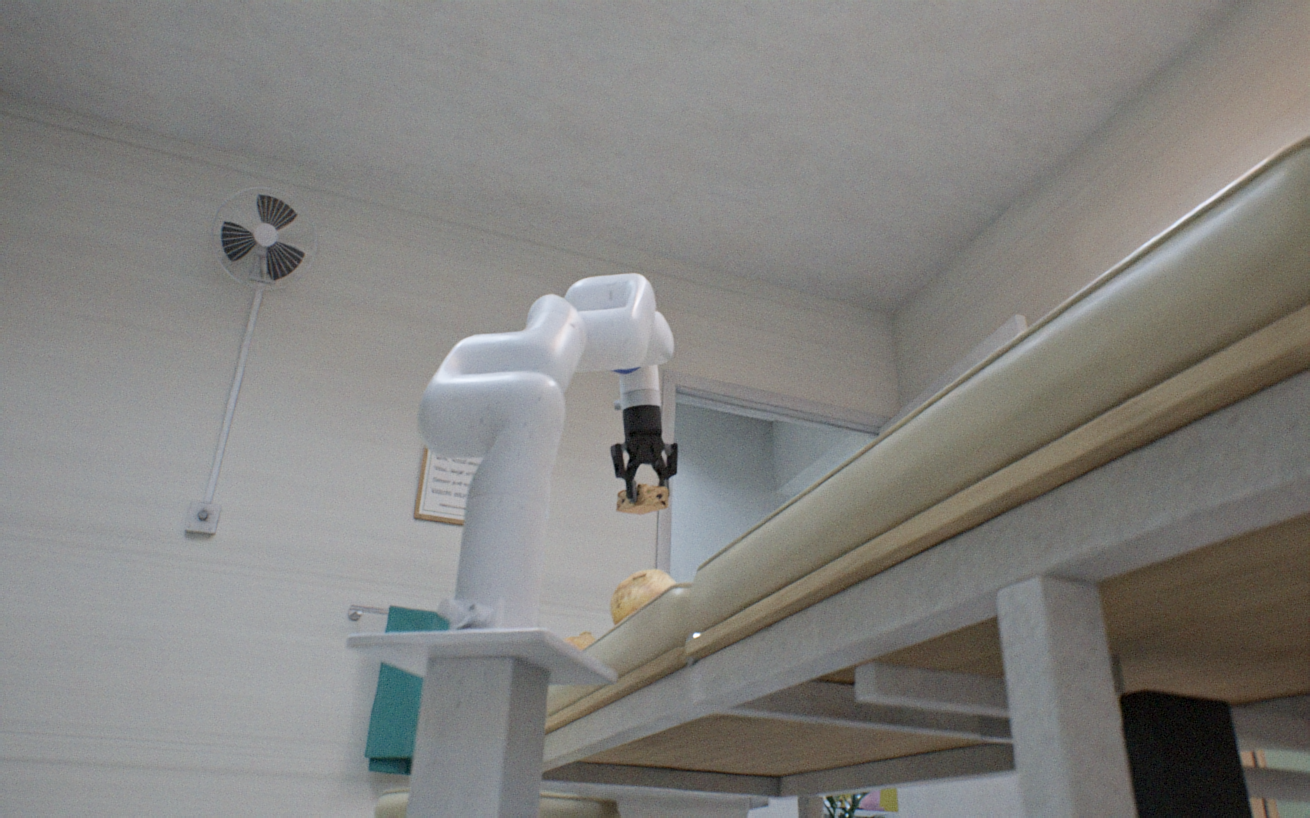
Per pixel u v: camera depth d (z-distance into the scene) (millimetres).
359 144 3413
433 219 3646
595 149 3387
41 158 3212
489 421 1091
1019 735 506
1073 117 3159
